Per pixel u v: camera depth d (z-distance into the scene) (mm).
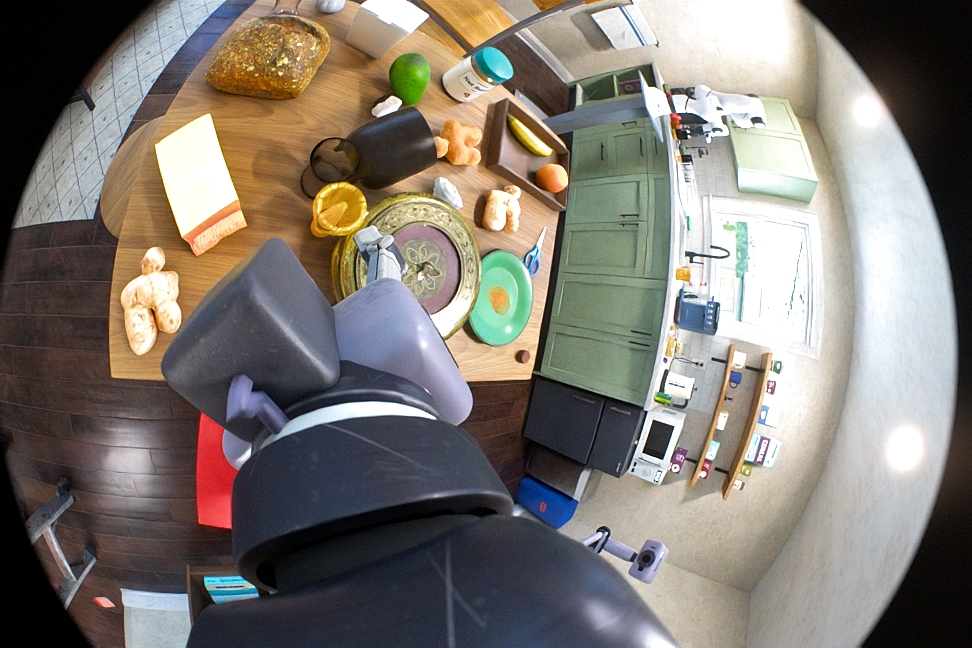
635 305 1480
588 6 720
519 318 617
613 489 2046
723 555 1222
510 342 599
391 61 281
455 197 401
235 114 174
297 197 282
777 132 680
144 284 147
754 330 1350
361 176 278
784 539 858
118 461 398
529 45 1285
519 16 979
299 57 155
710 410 1535
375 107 285
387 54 270
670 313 1340
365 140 247
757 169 925
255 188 239
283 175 259
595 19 805
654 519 1738
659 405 1844
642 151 1336
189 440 672
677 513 1608
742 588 978
